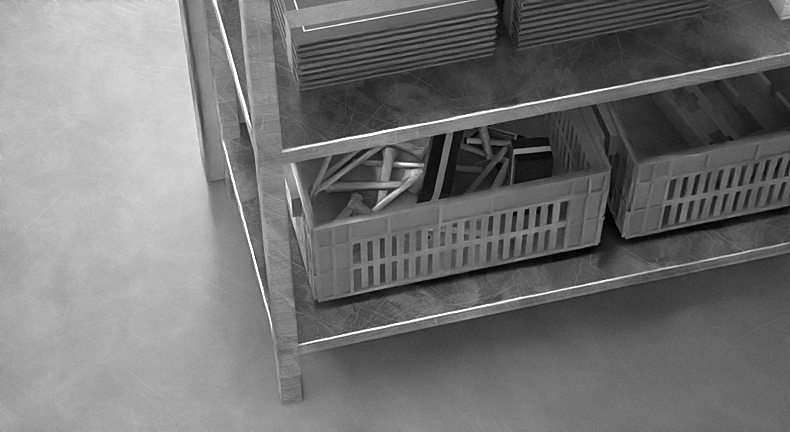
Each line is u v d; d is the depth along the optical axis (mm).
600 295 2452
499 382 2357
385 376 2364
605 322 2421
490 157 2405
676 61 2004
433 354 2387
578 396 2342
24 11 2833
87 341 2405
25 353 2393
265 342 2402
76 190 2584
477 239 2248
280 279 2106
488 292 2283
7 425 2318
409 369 2371
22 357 2389
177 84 2726
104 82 2729
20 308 2443
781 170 2300
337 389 2351
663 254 2323
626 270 2306
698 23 2044
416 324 2261
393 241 2322
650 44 2022
